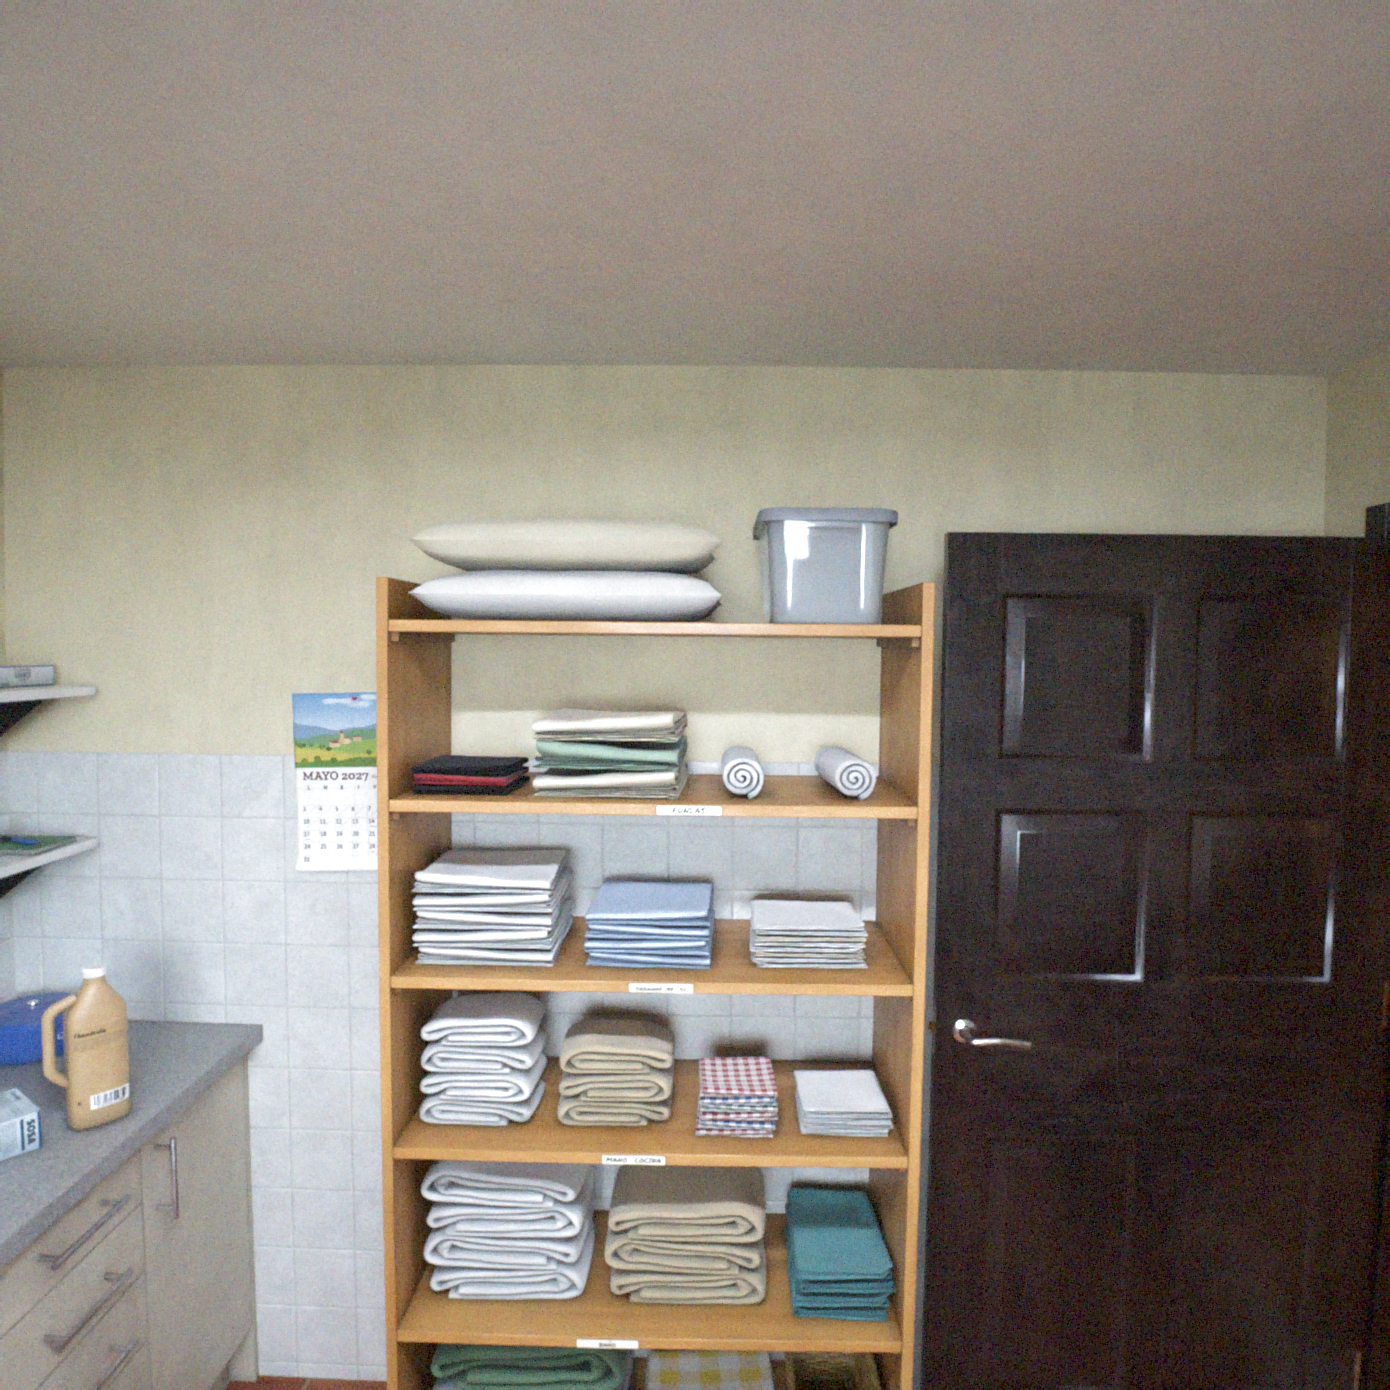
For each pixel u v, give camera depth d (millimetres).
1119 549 1846
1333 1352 1893
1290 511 2095
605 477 2110
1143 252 1458
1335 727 1851
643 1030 1937
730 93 1054
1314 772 1846
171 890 2161
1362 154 1142
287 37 953
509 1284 1874
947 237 1423
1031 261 1505
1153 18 906
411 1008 1862
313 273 1580
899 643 1834
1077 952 1887
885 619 2063
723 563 2115
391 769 1737
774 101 1069
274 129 1129
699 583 1746
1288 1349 1904
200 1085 1896
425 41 962
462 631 1708
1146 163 1187
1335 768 1844
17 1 885
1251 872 1863
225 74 1015
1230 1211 1894
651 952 1801
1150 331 1822
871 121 1107
